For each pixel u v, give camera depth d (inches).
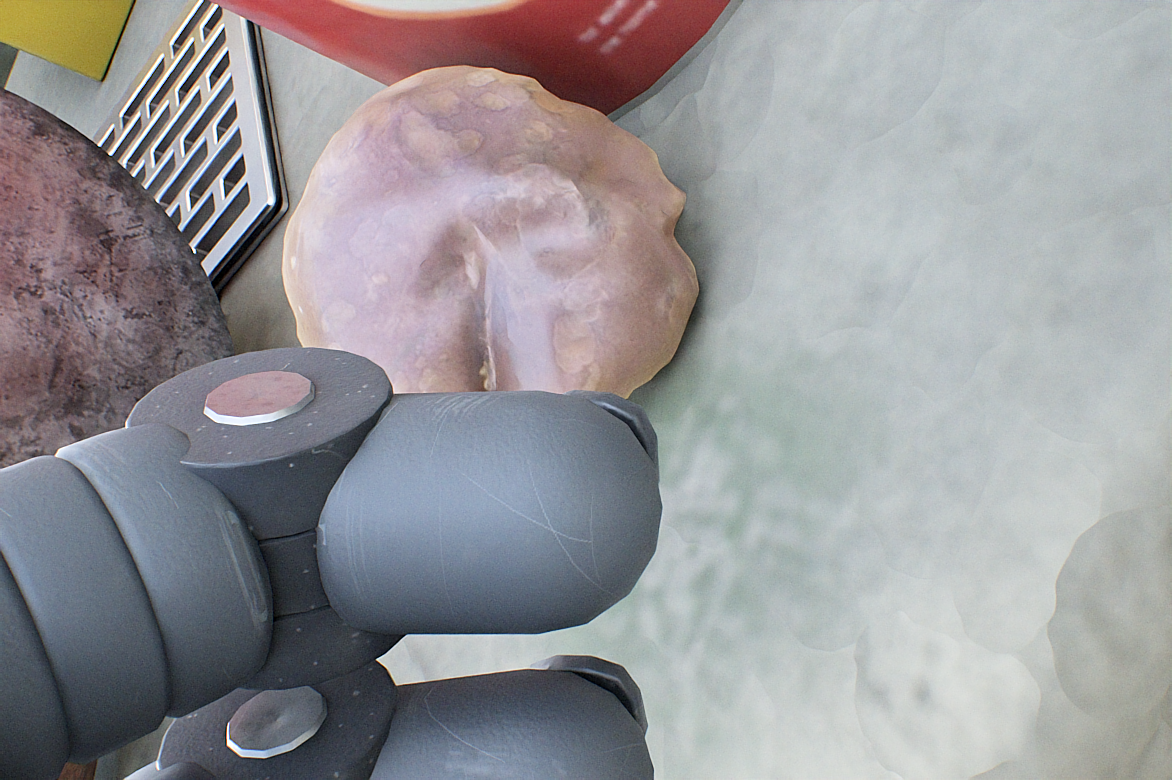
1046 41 6.50
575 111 7.63
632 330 7.37
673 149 8.28
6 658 3.43
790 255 7.35
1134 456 5.71
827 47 7.55
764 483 7.08
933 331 6.55
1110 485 5.74
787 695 6.63
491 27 7.87
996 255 6.40
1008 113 6.55
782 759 6.56
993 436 6.17
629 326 7.36
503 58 8.14
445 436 3.95
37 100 17.74
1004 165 6.50
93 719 3.63
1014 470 6.05
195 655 3.75
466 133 7.42
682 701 7.11
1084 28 6.37
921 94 6.98
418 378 7.40
